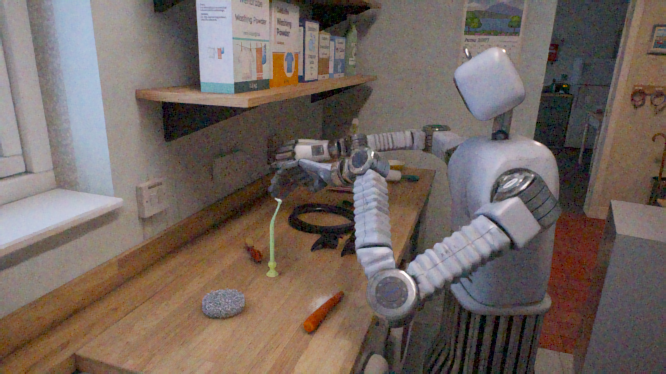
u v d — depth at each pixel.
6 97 0.962
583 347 1.957
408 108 2.225
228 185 1.531
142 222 1.141
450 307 1.138
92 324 0.916
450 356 1.137
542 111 7.600
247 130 1.610
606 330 1.757
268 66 1.186
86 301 0.973
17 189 0.989
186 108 1.131
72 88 0.985
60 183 1.079
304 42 1.433
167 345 0.860
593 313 1.853
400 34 2.138
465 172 1.011
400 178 1.983
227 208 1.504
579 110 7.397
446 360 1.150
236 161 1.494
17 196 0.991
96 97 0.972
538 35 1.959
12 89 0.975
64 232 0.920
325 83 1.485
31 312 0.849
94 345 0.853
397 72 2.192
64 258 0.928
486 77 0.888
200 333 0.900
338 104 2.332
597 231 3.999
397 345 1.587
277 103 1.822
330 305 0.981
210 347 0.859
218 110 1.104
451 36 2.070
